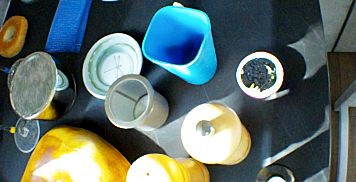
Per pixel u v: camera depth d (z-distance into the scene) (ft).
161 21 1.023
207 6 1.304
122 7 1.457
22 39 1.583
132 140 1.251
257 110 1.119
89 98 1.376
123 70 1.321
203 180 1.008
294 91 1.090
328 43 3.360
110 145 1.212
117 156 1.156
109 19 1.463
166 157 0.793
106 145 1.190
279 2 1.201
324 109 1.033
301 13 1.156
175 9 0.979
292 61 1.121
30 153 1.419
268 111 1.104
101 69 1.361
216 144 0.717
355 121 3.554
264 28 1.193
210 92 1.198
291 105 1.080
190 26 1.068
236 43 1.216
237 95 1.159
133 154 1.233
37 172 1.235
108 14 1.475
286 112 1.080
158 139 1.215
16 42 1.562
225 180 1.087
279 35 1.165
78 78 1.429
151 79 1.296
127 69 1.316
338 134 3.600
